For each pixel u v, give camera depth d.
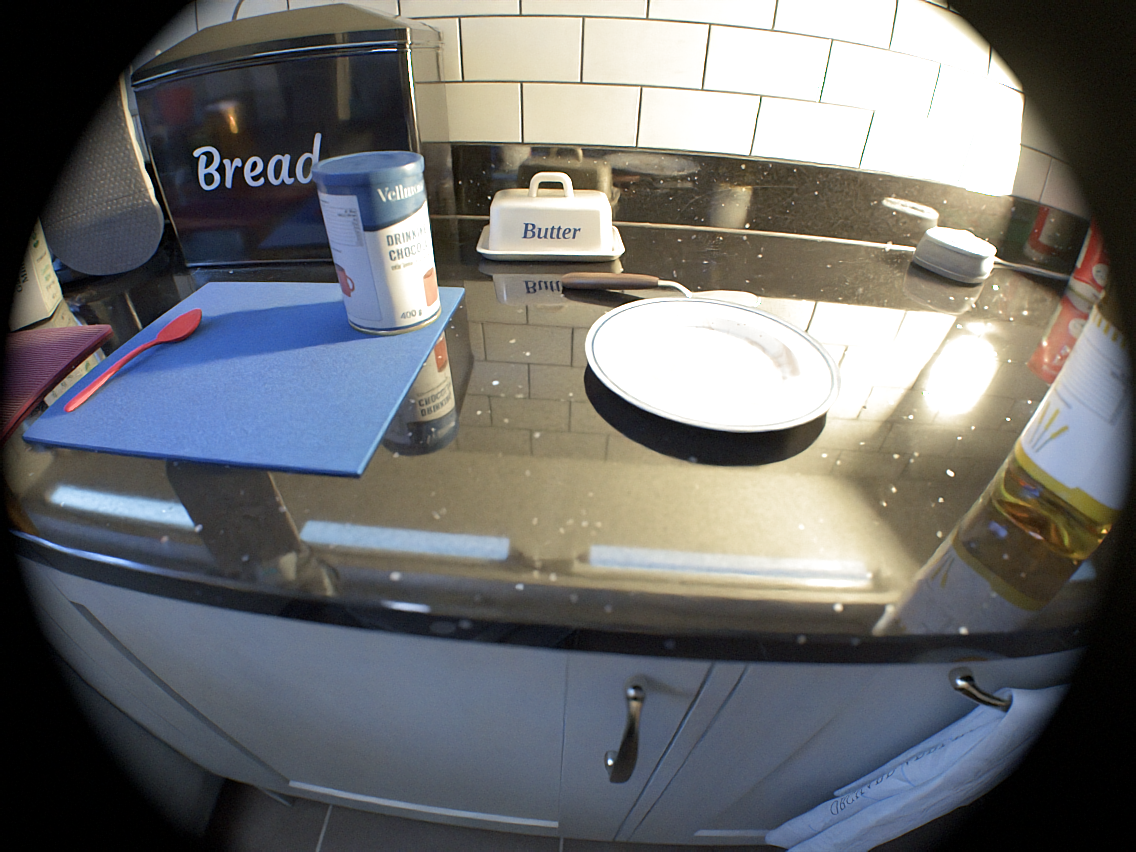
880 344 0.441
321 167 0.358
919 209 0.640
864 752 0.413
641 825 0.619
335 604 0.231
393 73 0.441
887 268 0.604
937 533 0.267
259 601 0.239
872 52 0.535
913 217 0.648
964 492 0.293
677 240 0.646
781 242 0.658
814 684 0.303
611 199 0.676
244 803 0.831
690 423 0.316
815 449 0.323
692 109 0.604
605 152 0.638
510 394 0.364
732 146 0.628
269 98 0.448
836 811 0.419
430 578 0.241
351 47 0.422
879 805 0.367
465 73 0.595
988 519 0.275
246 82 0.436
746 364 0.395
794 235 0.683
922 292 0.548
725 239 0.657
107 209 0.303
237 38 0.416
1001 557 0.253
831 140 0.609
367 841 0.808
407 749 0.484
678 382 0.372
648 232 0.668
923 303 0.523
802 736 0.366
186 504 0.271
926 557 0.254
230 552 0.247
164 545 0.247
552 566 0.248
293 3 0.542
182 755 0.692
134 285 0.524
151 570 0.235
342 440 0.314
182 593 0.245
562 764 0.446
